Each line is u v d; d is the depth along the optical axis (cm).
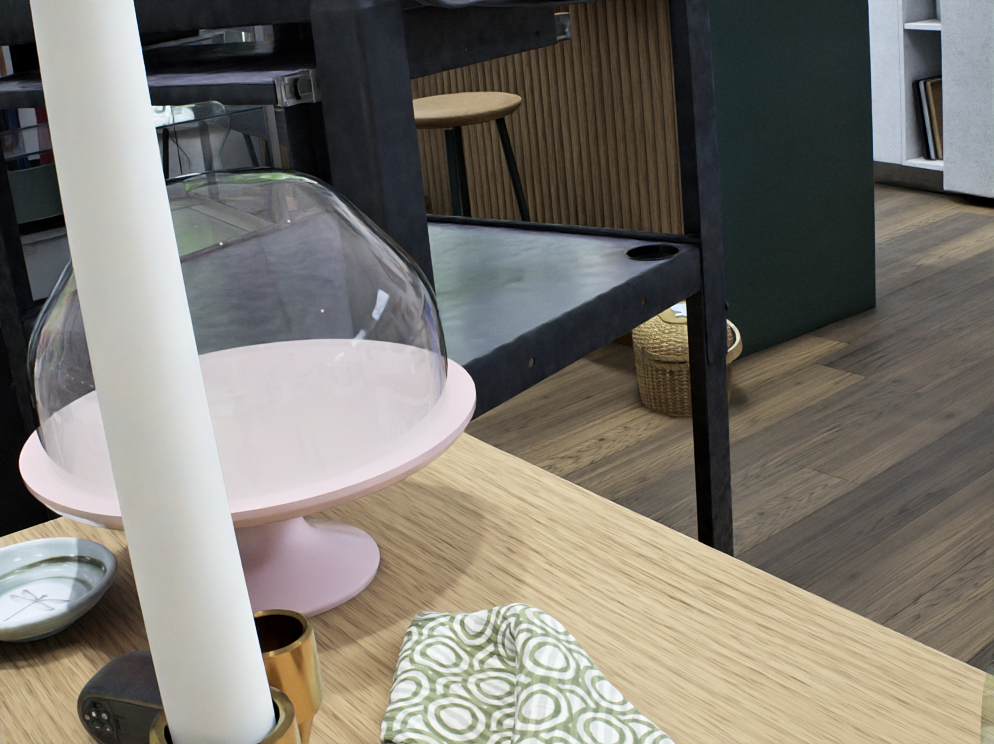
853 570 210.7
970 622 191.4
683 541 67.0
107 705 52.2
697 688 54.4
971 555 210.4
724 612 59.9
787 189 307.2
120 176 21.2
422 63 116.8
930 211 424.6
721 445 161.5
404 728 51.5
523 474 76.9
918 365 294.2
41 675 60.0
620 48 296.2
